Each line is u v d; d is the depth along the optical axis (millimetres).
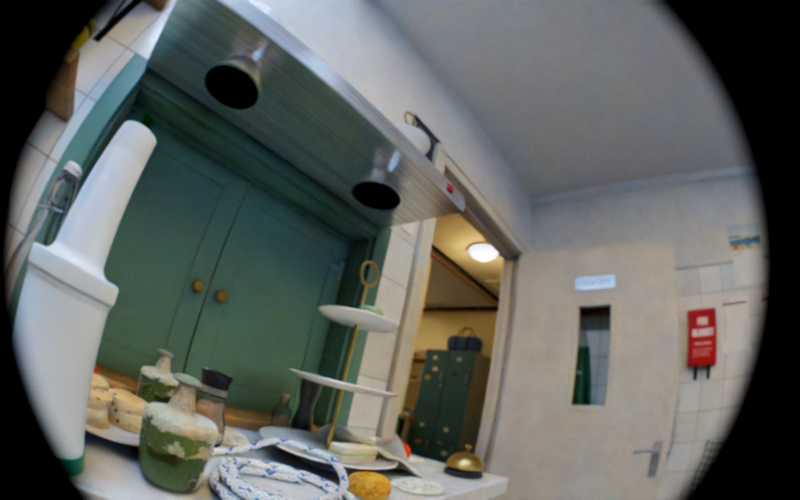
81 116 444
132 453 267
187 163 710
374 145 698
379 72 1145
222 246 771
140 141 237
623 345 1335
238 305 792
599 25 966
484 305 4624
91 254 201
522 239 2017
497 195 1789
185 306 689
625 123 1381
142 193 628
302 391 724
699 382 1106
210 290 739
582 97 1350
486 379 4185
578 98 1365
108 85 483
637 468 1029
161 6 529
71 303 172
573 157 1744
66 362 163
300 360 909
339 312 600
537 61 1259
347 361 628
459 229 2856
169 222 676
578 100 1376
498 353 1810
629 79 1140
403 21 1242
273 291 870
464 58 1361
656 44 900
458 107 1574
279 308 879
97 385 320
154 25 544
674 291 1238
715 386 1025
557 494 1220
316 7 935
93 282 189
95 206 203
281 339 873
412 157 722
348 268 1047
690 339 1203
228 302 773
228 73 494
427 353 4452
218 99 559
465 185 1475
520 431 1498
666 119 1229
